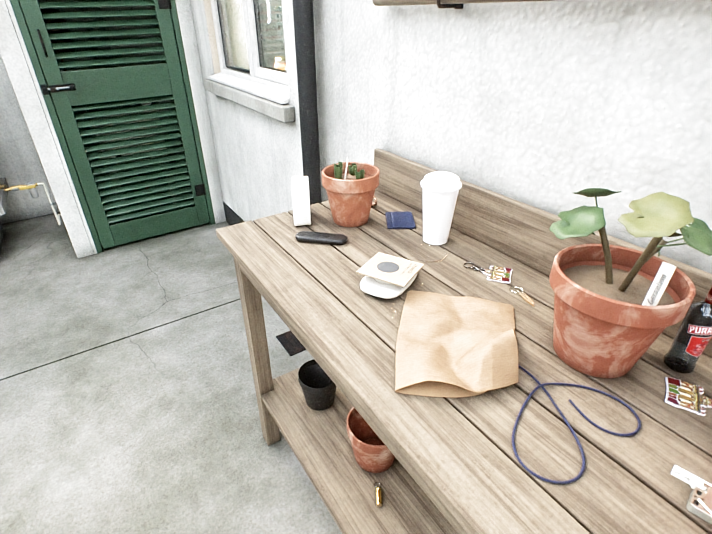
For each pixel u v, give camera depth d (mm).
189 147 2887
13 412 1735
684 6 632
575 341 663
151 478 1472
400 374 683
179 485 1447
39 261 2800
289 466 1495
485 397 651
